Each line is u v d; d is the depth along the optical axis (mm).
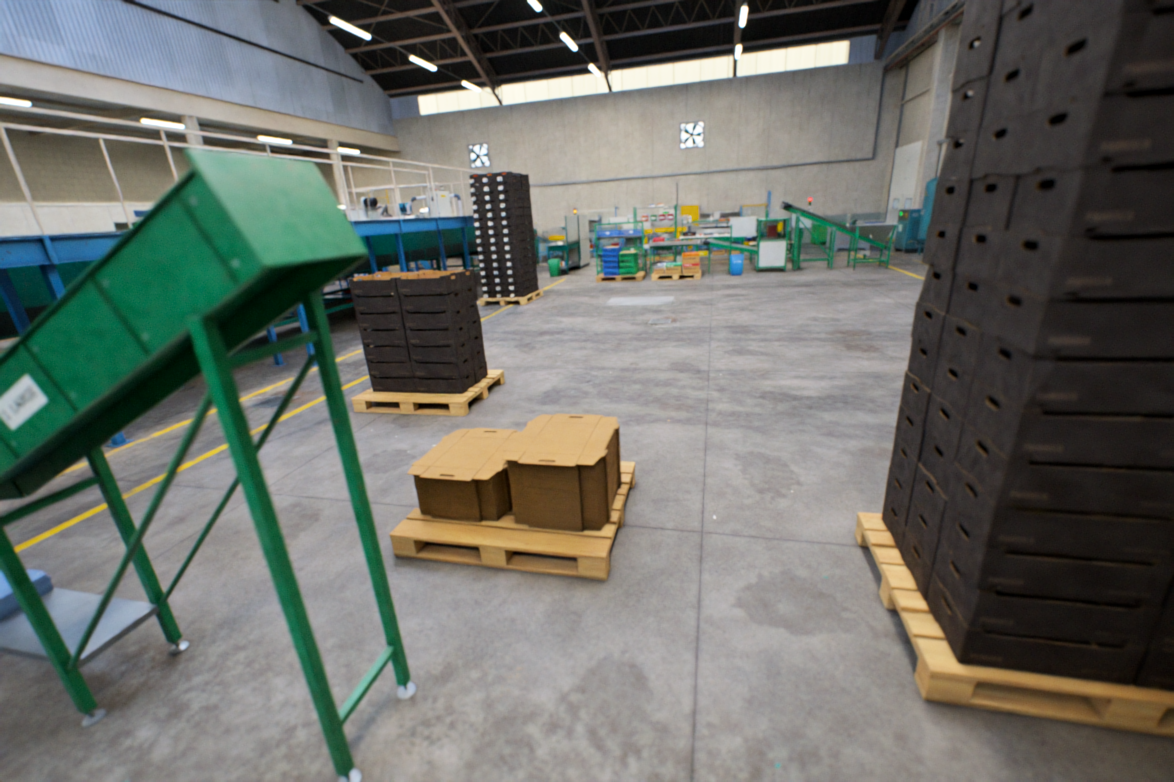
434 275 4838
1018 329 1481
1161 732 1654
